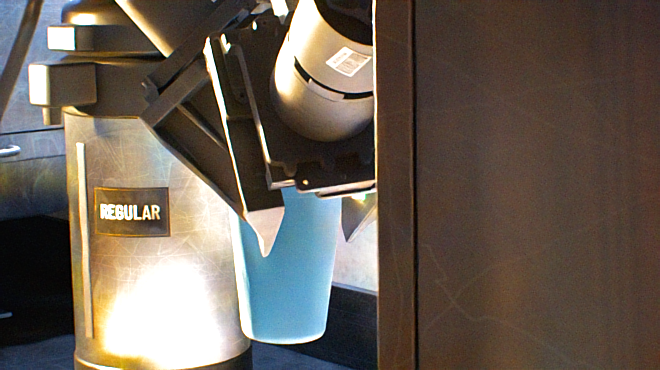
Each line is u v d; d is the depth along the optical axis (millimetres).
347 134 740
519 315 463
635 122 420
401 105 490
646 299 425
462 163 473
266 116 741
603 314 437
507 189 460
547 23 439
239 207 848
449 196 479
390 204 500
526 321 461
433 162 482
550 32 439
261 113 741
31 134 1512
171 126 846
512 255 462
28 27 551
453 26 468
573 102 436
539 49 443
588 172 435
